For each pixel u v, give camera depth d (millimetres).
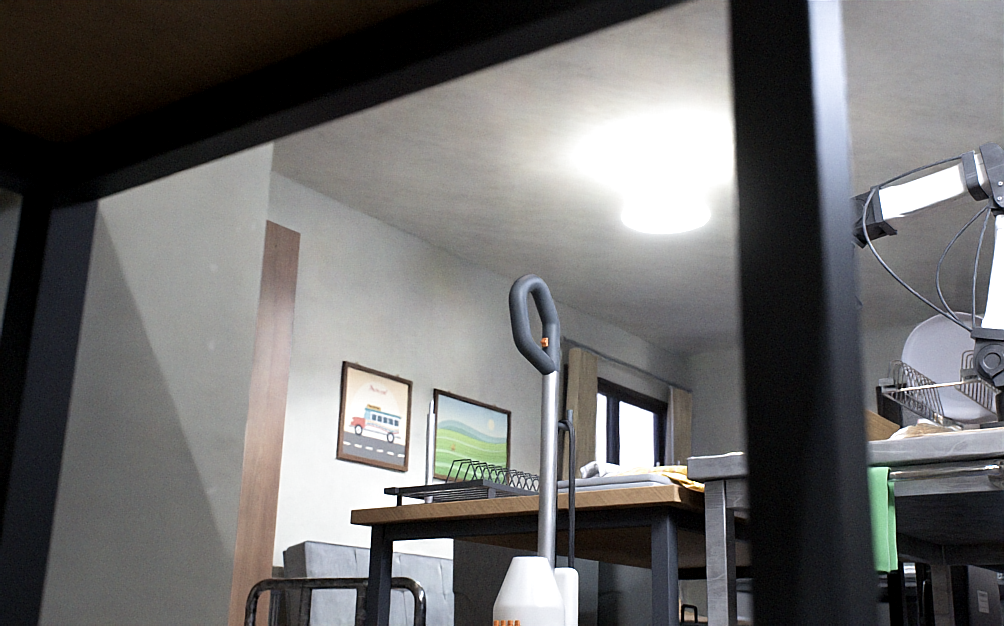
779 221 394
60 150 684
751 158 406
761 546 367
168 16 549
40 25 559
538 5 491
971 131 4394
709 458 1813
